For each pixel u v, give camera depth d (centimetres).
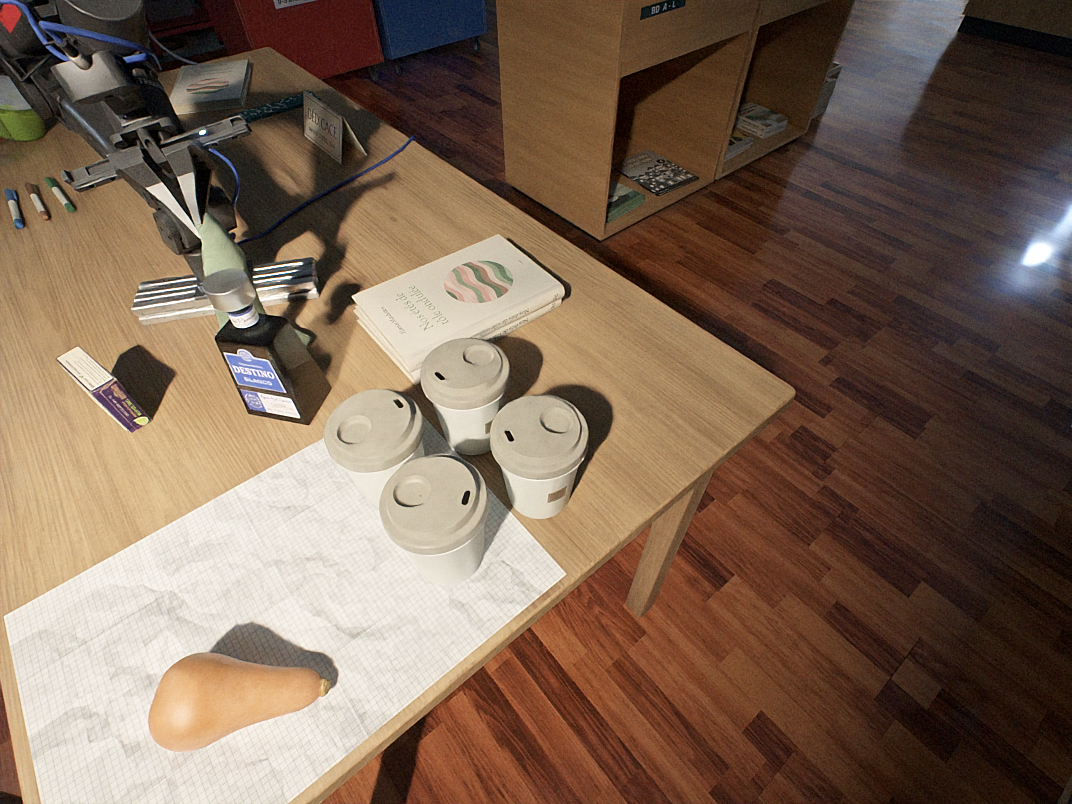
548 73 186.8
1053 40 327.5
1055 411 156.7
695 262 205.1
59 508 56.4
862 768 103.1
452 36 330.3
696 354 69.0
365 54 305.3
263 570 51.7
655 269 202.8
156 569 52.0
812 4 206.7
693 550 131.9
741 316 185.4
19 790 103.6
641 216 217.6
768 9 192.2
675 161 245.0
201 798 40.4
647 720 109.0
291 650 47.0
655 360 68.4
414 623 48.3
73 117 65.8
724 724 108.3
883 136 266.9
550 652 117.6
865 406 159.3
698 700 111.1
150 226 90.0
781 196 233.6
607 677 114.2
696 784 102.1
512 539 53.3
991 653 115.6
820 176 243.7
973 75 312.4
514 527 54.1
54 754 42.4
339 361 69.4
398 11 303.0
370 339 71.8
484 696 112.4
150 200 65.7
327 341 71.8
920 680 112.6
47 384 67.7
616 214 214.6
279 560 52.3
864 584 125.7
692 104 224.3
